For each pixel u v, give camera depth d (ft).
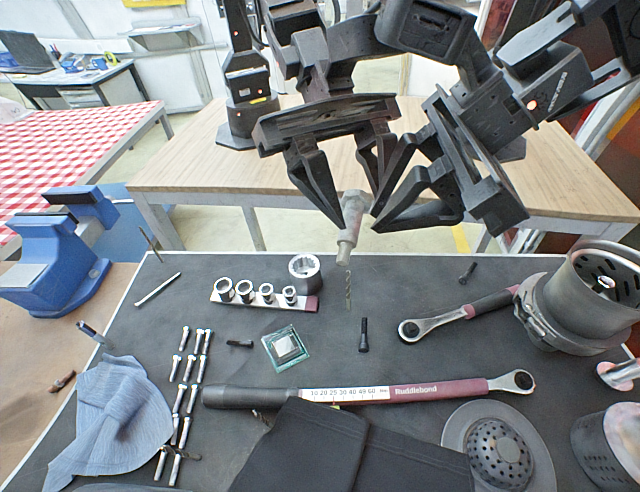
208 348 1.249
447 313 1.237
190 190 1.870
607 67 0.555
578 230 1.604
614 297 0.954
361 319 1.312
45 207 3.264
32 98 10.536
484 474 0.845
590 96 0.553
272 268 1.526
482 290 1.368
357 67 14.165
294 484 0.878
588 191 1.626
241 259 1.577
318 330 1.288
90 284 1.870
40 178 3.753
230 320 1.338
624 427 0.797
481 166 1.824
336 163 1.896
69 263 1.784
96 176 3.987
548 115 0.565
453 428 0.980
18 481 0.951
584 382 1.052
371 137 0.942
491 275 1.421
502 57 0.574
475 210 0.519
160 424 1.030
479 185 0.524
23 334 1.693
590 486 0.858
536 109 0.559
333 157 1.947
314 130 0.837
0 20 9.243
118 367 1.120
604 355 1.115
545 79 0.515
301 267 1.410
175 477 0.911
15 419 1.374
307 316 1.336
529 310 1.014
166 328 1.319
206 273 1.527
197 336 1.265
